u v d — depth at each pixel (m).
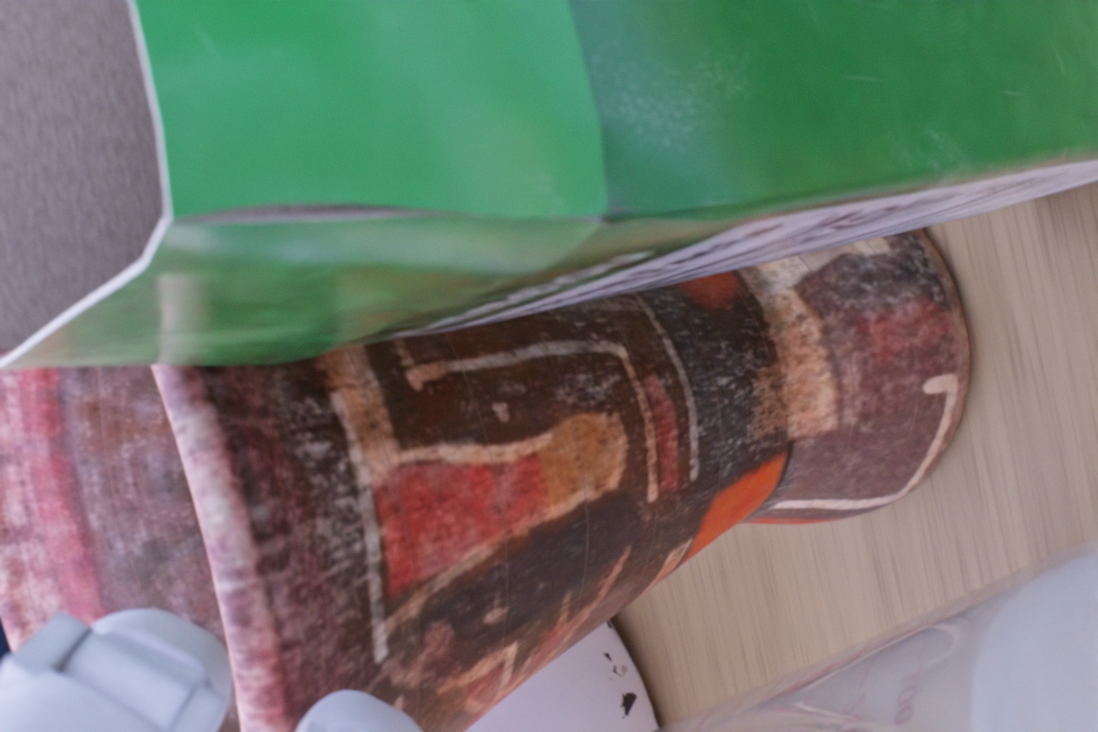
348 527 0.149
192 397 0.135
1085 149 0.131
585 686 0.316
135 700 0.089
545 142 0.087
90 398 0.224
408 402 0.162
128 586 0.228
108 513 0.229
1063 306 0.234
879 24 0.110
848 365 0.233
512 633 0.178
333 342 0.121
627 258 0.104
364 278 0.095
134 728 0.081
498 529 0.171
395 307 0.107
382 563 0.152
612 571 0.196
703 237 0.103
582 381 0.188
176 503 0.233
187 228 0.078
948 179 0.115
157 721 0.088
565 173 0.088
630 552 0.199
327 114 0.079
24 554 0.225
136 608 0.227
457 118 0.084
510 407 0.176
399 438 0.159
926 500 0.267
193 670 0.101
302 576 0.140
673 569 0.220
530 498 0.176
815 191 0.102
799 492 0.242
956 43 0.117
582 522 0.185
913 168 0.111
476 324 0.146
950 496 0.262
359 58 0.081
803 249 0.153
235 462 0.135
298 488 0.143
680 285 0.218
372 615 0.151
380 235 0.086
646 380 0.199
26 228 0.120
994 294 0.245
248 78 0.077
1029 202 0.235
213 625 0.228
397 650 0.156
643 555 0.203
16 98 0.122
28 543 0.226
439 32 0.084
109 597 0.226
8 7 0.123
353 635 0.148
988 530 0.257
